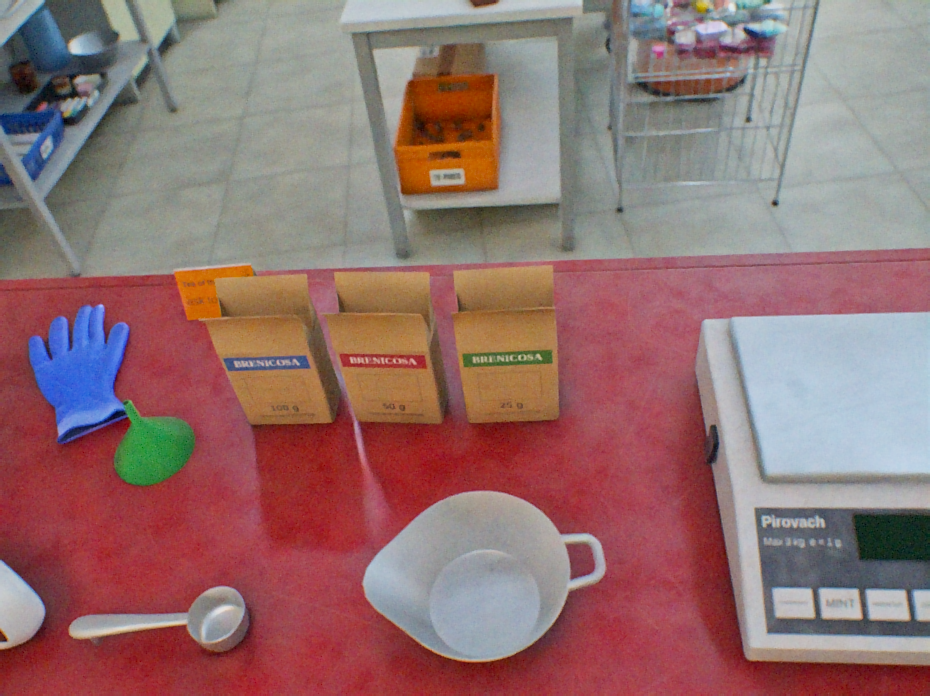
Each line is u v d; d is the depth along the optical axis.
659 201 2.596
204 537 0.814
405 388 0.844
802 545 0.668
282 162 2.994
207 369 0.978
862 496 0.676
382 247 2.585
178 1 3.917
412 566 0.732
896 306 0.929
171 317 1.051
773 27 2.121
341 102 3.254
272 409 0.886
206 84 3.486
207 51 3.710
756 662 0.672
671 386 0.884
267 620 0.745
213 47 3.732
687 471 0.807
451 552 0.760
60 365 0.989
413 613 0.713
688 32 2.279
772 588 0.660
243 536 0.810
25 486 0.883
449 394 0.909
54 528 0.841
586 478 0.814
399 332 0.788
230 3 4.062
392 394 0.854
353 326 0.792
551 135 2.617
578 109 3.028
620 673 0.678
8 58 3.068
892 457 0.682
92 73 2.915
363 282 0.810
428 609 0.730
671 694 0.662
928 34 3.132
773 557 0.668
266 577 0.775
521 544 0.748
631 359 0.917
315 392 0.862
